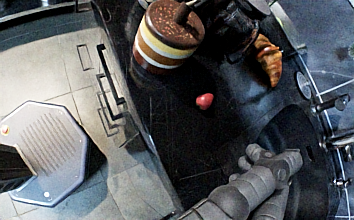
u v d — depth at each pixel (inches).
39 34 38.72
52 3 35.52
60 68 39.10
